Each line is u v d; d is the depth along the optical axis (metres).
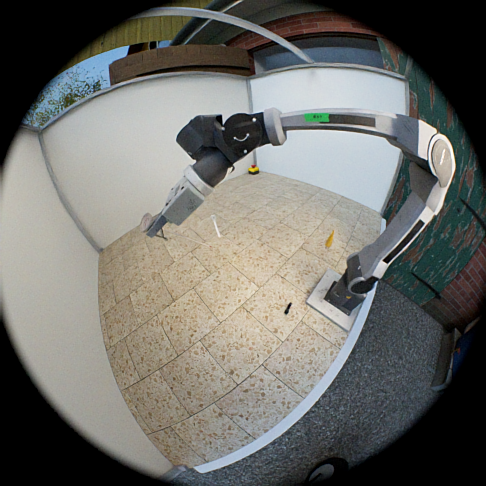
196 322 0.358
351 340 0.263
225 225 0.663
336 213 0.658
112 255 0.601
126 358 0.260
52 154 0.195
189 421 0.154
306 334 0.304
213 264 0.505
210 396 0.212
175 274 0.486
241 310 0.377
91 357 0.180
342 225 0.586
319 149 0.737
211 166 0.203
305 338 0.297
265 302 0.387
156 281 0.468
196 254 0.549
